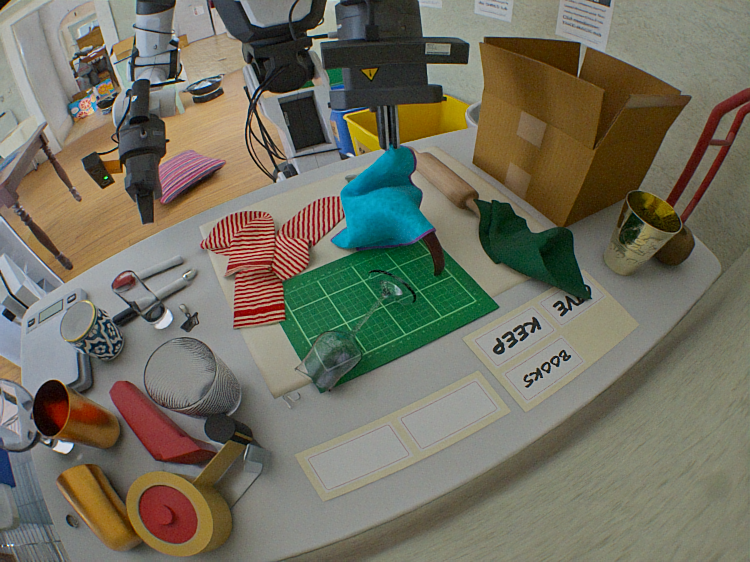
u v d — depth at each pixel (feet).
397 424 1.251
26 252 3.486
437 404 1.287
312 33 7.947
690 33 1.508
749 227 2.270
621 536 0.296
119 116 1.494
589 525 0.402
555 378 1.319
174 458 1.016
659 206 1.378
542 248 1.539
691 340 1.348
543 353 1.383
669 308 1.478
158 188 1.685
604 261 1.649
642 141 1.440
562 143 1.436
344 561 1.116
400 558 0.827
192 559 0.908
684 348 1.329
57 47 6.947
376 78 1.061
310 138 2.652
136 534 0.849
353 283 1.599
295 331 1.472
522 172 1.787
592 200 1.693
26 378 1.209
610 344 1.388
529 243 1.568
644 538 0.250
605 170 1.490
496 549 0.538
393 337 1.446
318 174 2.080
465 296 1.545
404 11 0.851
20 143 3.654
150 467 1.128
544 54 1.551
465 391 1.311
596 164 1.396
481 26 3.752
